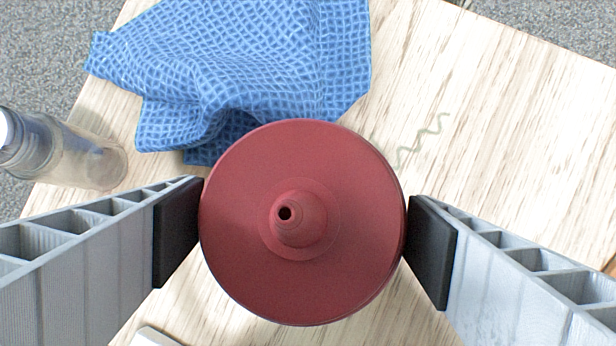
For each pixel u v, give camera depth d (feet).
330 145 0.301
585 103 0.862
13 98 2.717
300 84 0.764
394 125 0.872
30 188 2.647
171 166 0.881
